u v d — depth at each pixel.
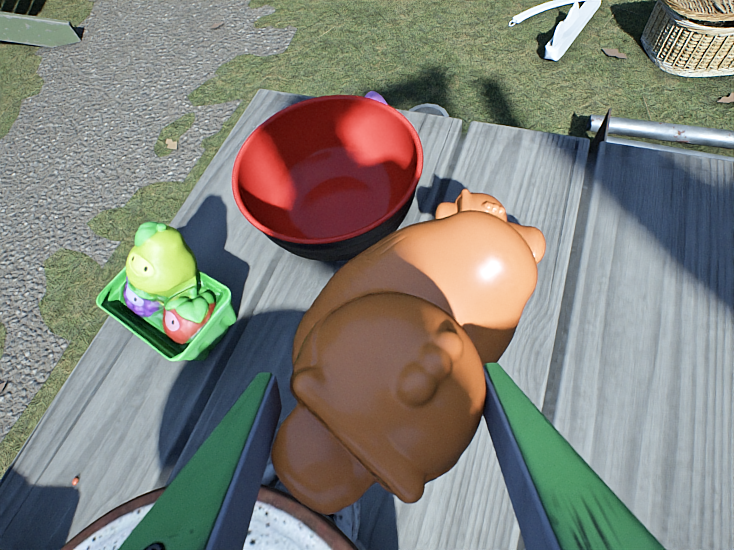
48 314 1.100
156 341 0.370
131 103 1.467
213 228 0.475
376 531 0.320
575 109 1.212
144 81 1.516
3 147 1.439
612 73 1.260
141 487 0.355
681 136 1.079
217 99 1.419
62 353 1.042
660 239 0.403
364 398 0.091
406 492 0.092
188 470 0.085
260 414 0.100
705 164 0.436
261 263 0.445
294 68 1.447
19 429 0.965
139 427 0.379
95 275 1.140
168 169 1.295
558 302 0.386
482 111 1.251
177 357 0.349
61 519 0.351
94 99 1.502
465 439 0.098
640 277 0.388
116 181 1.298
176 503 0.078
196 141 1.338
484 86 1.299
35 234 1.236
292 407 0.371
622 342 0.363
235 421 0.097
